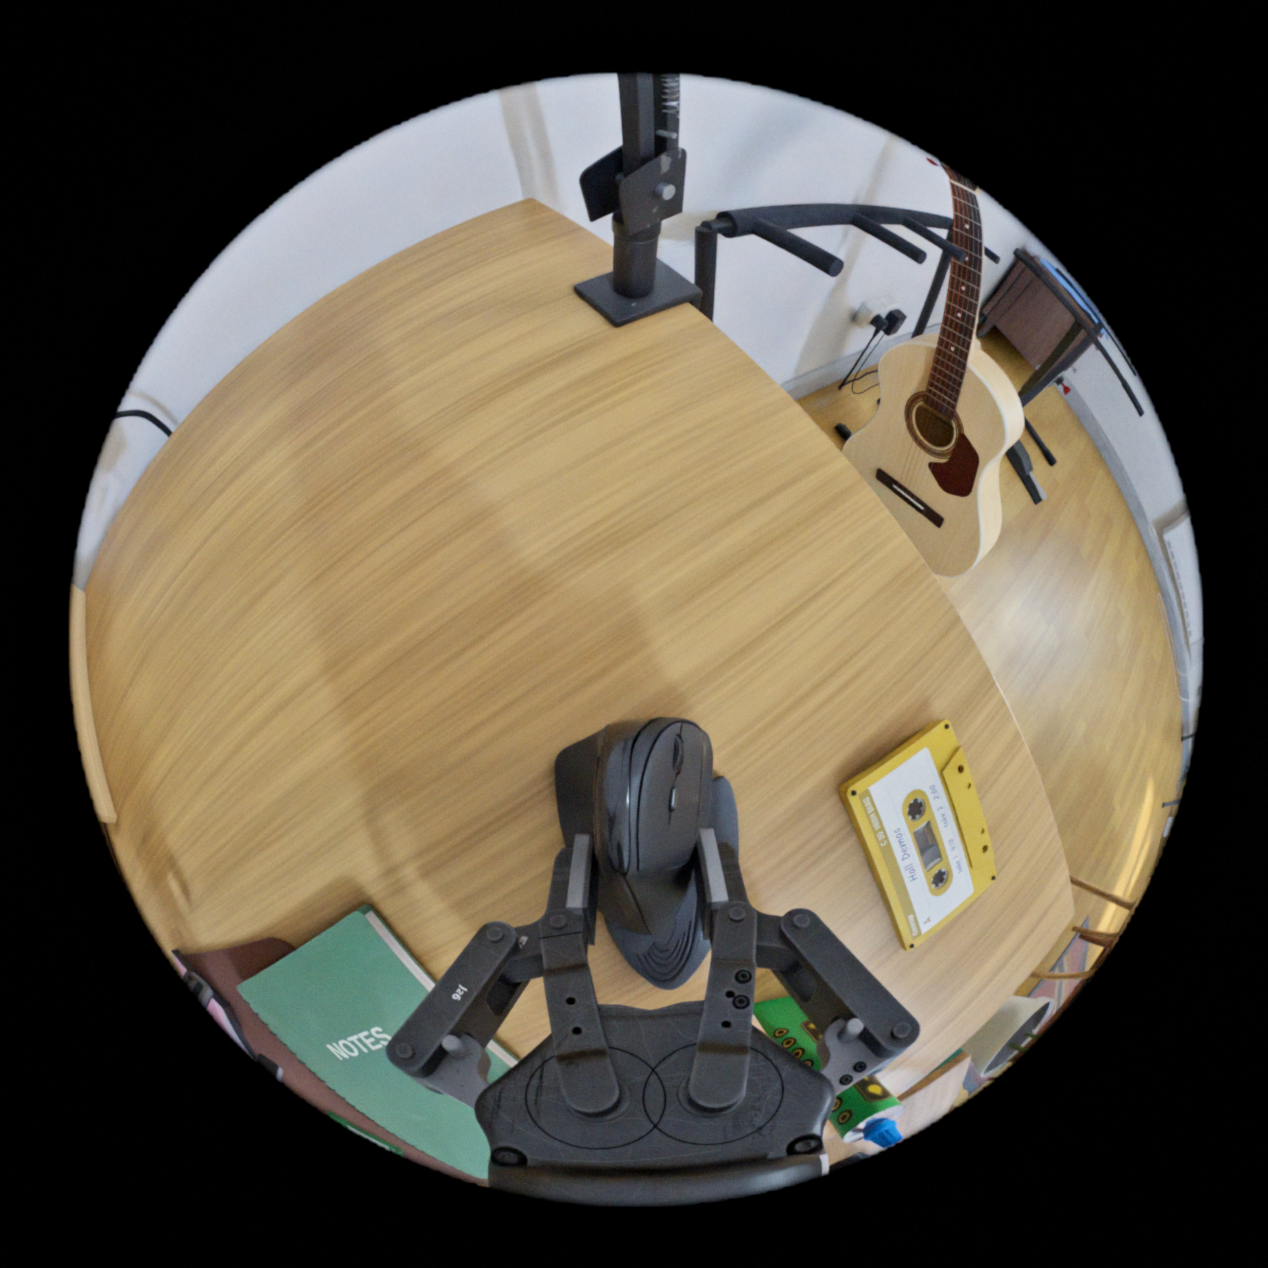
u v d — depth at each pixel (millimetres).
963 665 201
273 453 207
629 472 210
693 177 326
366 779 179
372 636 191
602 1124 59
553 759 185
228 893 159
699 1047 75
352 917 155
